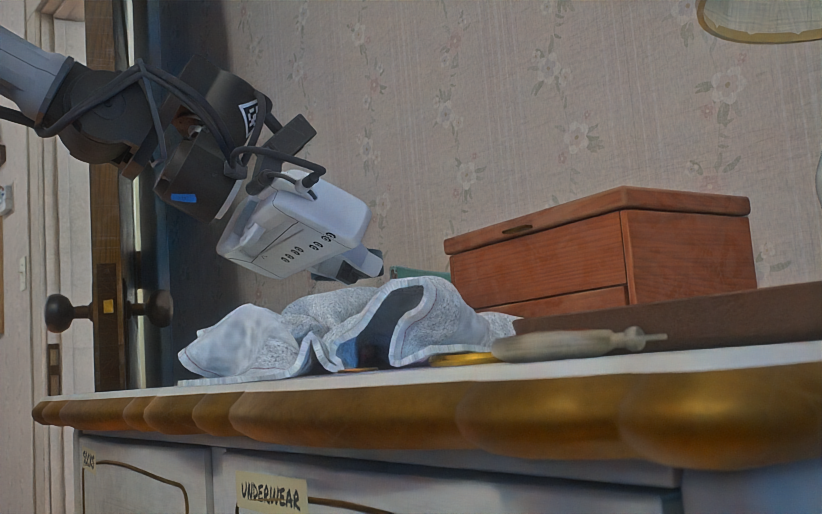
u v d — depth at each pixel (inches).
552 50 35.10
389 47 44.39
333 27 48.86
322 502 15.27
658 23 30.91
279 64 54.01
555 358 11.71
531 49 36.07
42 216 99.43
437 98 41.12
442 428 11.41
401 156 43.40
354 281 28.76
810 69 26.36
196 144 25.08
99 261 39.05
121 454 26.10
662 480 9.84
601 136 32.96
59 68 23.20
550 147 35.10
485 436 10.08
